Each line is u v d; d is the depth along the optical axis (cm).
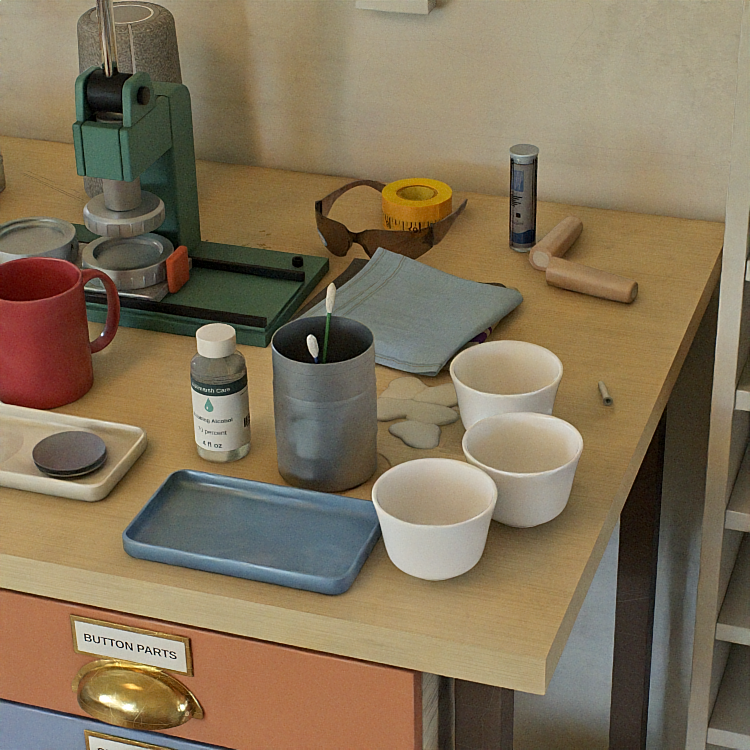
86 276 154.1
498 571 131.8
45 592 135.2
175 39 178.5
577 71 178.6
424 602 128.8
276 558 133.1
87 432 146.3
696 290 168.0
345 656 129.4
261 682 132.5
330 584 128.9
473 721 134.5
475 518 126.9
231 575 131.5
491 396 141.1
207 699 135.0
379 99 186.8
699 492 196.2
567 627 129.0
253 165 195.1
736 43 172.3
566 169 183.8
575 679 213.3
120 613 134.1
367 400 138.5
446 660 126.1
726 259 146.4
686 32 173.3
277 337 139.9
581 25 176.3
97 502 140.3
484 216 182.3
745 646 178.7
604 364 156.8
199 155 196.7
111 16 156.1
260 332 160.3
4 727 143.4
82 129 158.9
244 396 142.9
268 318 161.6
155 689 134.6
